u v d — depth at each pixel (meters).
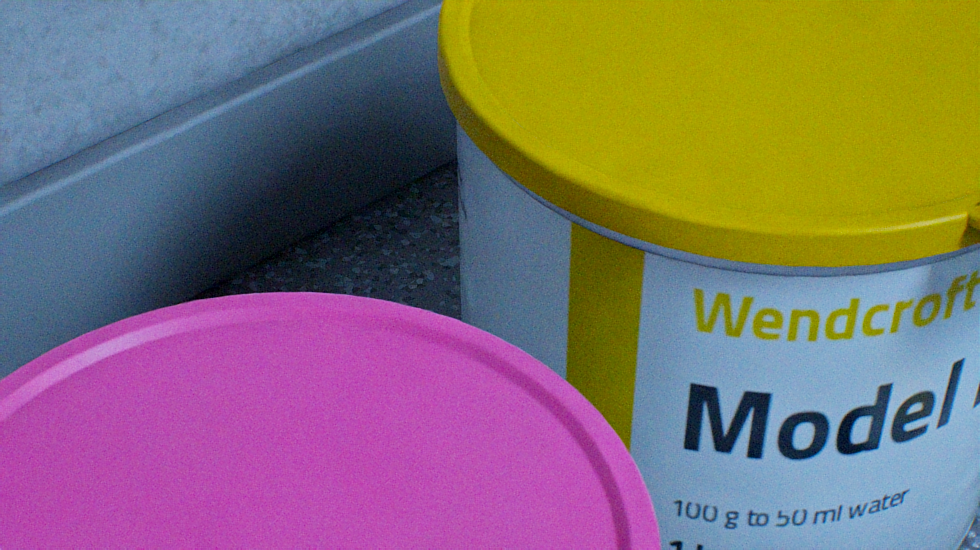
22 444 0.321
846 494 0.418
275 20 0.530
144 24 0.497
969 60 0.413
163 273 0.531
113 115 0.505
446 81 0.409
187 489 0.313
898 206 0.371
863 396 0.398
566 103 0.399
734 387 0.395
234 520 0.308
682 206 0.368
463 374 0.336
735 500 0.417
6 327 0.499
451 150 0.596
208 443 0.322
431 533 0.306
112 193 0.503
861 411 0.401
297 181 0.552
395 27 0.551
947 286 0.384
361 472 0.317
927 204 0.372
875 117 0.396
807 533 0.425
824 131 0.391
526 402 0.330
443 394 0.332
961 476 0.439
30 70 0.478
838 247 0.364
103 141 0.503
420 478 0.316
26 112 0.483
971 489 0.451
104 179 0.498
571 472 0.317
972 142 0.389
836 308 0.380
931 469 0.426
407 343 0.342
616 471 0.315
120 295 0.523
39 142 0.491
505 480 0.315
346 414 0.328
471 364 0.338
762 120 0.394
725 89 0.404
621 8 0.430
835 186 0.376
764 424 0.401
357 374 0.336
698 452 0.410
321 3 0.539
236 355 0.339
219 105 0.517
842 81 0.406
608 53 0.414
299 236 0.565
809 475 0.412
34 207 0.486
